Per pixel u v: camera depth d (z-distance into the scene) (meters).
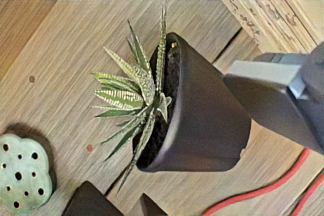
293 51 0.181
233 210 0.279
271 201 0.280
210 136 0.185
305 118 0.064
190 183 0.273
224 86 0.196
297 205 0.279
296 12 0.137
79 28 0.245
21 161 0.243
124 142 0.212
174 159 0.182
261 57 0.089
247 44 0.255
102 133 0.260
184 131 0.172
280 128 0.083
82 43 0.247
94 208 0.235
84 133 0.259
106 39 0.247
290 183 0.279
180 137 0.172
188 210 0.277
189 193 0.274
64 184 0.265
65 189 0.266
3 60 0.222
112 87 0.197
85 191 0.243
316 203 0.283
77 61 0.249
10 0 0.172
